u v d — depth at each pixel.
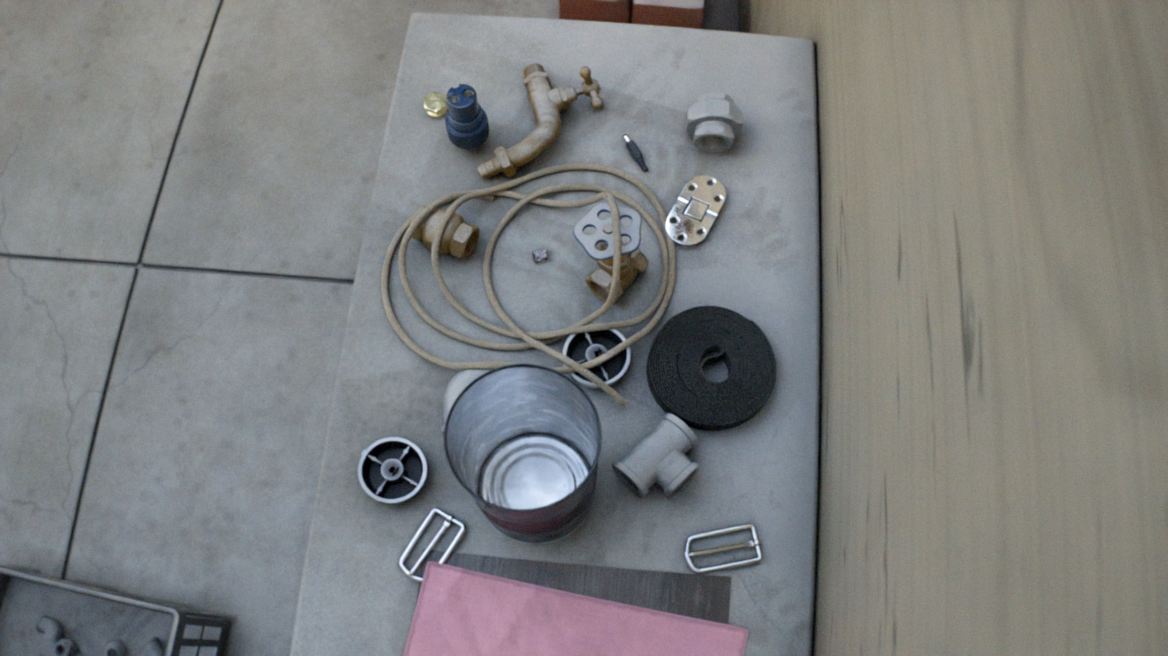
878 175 0.689
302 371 1.484
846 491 0.703
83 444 1.446
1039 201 0.405
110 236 1.582
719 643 0.737
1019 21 0.434
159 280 1.548
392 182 0.899
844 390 0.741
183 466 1.430
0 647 1.323
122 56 1.727
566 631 0.743
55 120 1.678
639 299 0.849
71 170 1.635
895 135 0.649
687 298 0.848
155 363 1.494
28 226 1.595
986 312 0.461
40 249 1.577
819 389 0.818
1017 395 0.414
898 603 0.549
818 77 0.937
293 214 1.587
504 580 0.759
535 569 0.764
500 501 0.783
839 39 0.847
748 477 0.788
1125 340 0.321
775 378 0.799
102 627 1.335
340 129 1.646
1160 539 0.283
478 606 0.752
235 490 1.415
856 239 0.743
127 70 1.713
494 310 0.848
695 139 0.875
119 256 1.567
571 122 0.918
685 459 0.765
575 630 0.744
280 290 1.536
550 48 0.952
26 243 1.583
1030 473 0.391
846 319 0.755
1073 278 0.367
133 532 1.393
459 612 0.751
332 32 1.727
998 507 0.421
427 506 0.785
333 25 1.733
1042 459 0.381
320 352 1.495
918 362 0.563
